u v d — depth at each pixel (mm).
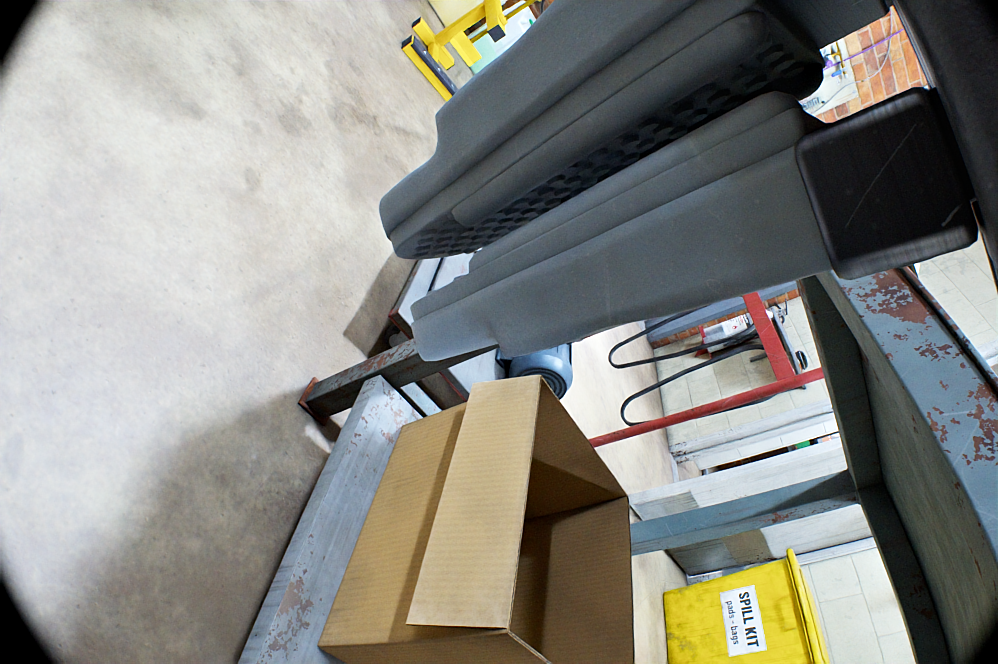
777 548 2295
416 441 737
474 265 74
